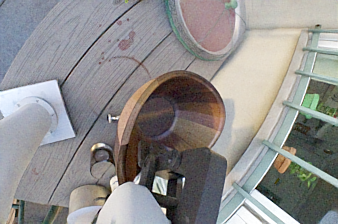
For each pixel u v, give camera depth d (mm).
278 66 382
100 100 333
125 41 309
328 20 262
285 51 387
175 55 413
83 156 354
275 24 464
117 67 326
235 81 486
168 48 388
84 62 271
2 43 405
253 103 385
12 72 170
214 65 536
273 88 359
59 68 238
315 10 276
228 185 269
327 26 279
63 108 265
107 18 257
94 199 339
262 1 414
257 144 280
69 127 290
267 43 471
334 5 215
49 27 188
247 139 339
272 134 296
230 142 369
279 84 350
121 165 116
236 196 240
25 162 122
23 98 191
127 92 371
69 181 347
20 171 106
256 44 514
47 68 220
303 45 305
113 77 331
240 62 522
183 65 446
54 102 246
